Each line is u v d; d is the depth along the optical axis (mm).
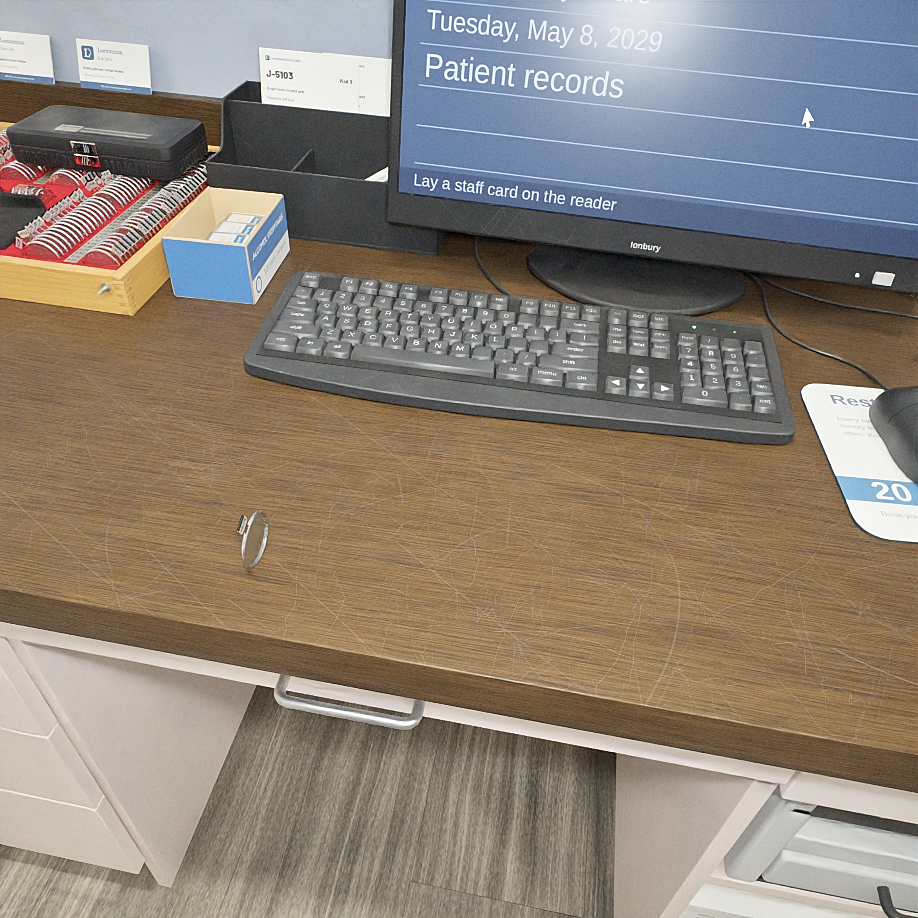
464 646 441
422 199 712
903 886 657
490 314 672
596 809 1122
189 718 994
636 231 689
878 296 779
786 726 411
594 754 1186
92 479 530
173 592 460
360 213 785
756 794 578
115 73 879
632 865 946
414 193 710
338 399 610
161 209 759
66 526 496
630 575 486
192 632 451
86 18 856
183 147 811
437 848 1071
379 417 596
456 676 432
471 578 479
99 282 670
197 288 709
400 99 671
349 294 687
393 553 491
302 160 793
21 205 766
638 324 675
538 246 808
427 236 789
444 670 430
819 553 508
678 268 783
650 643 448
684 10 597
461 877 1044
